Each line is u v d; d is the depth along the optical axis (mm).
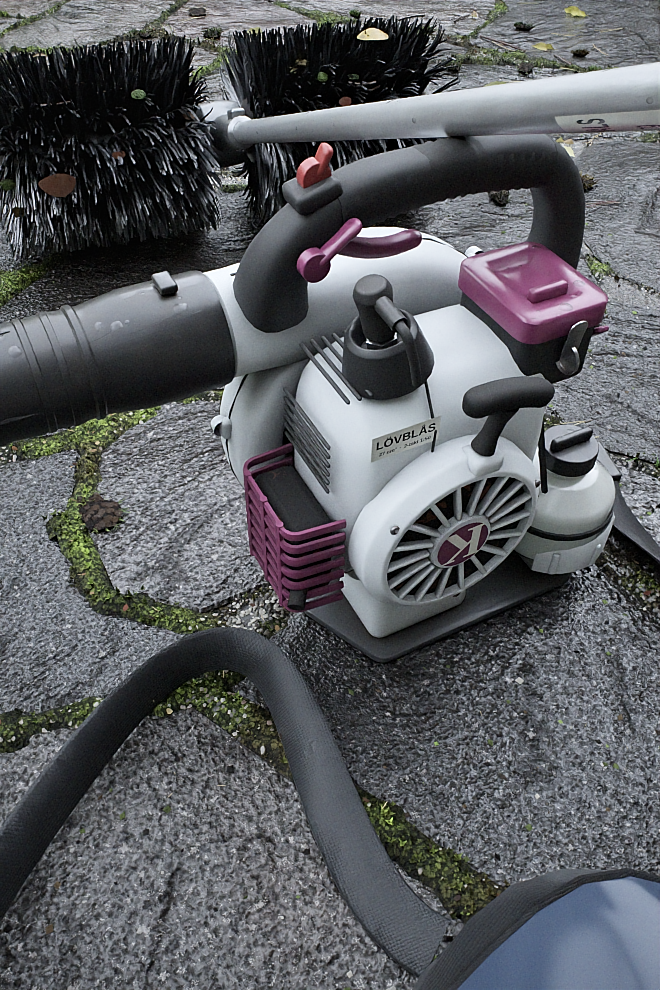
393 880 590
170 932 573
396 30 1195
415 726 685
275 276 511
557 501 716
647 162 1422
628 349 1050
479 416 507
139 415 943
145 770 654
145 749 666
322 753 643
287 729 664
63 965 558
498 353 562
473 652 736
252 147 1169
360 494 560
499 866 609
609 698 707
